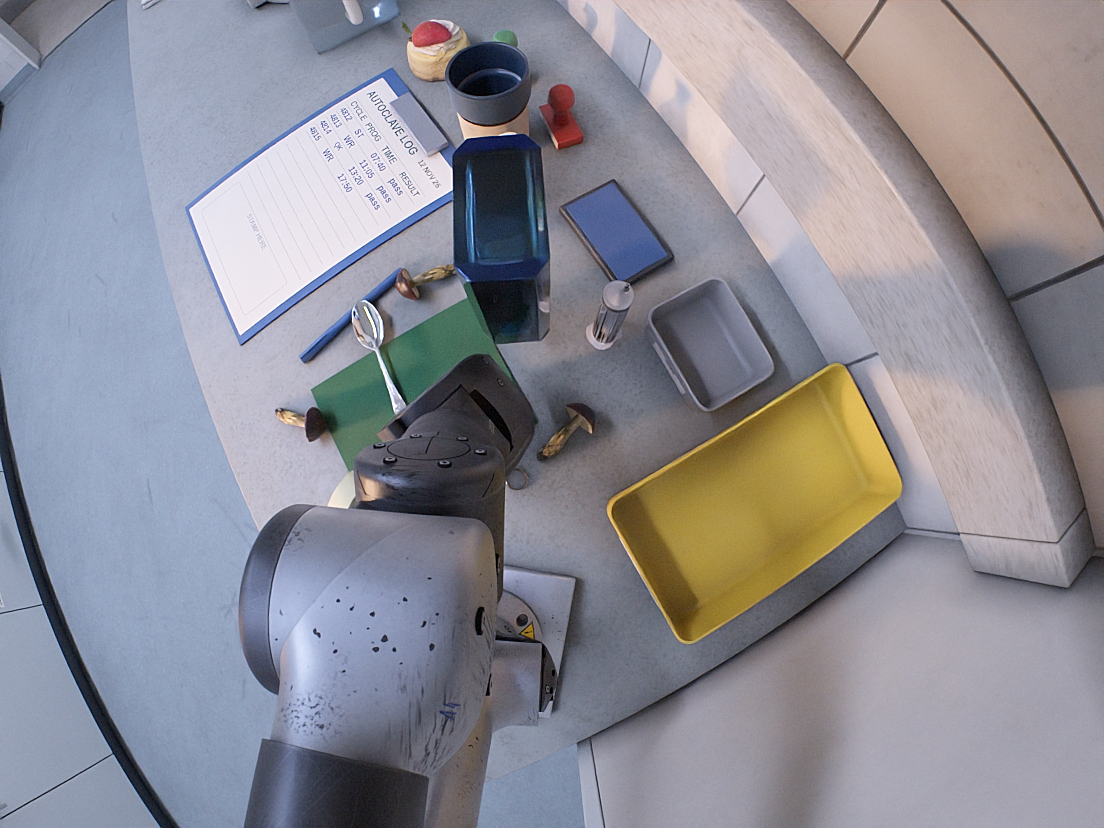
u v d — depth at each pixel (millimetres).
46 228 1495
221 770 1291
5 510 1231
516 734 467
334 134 529
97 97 1565
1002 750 176
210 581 1358
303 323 509
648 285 511
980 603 301
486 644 138
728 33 298
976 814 153
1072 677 175
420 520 148
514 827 1282
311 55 548
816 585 481
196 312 512
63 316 1450
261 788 89
